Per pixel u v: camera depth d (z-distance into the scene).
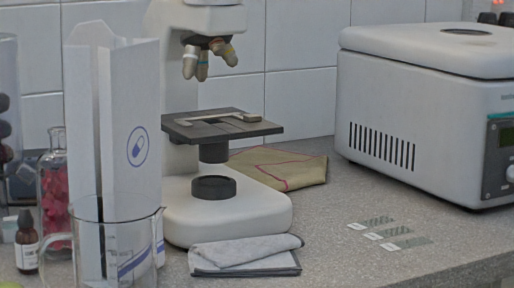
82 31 0.946
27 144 1.398
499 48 1.233
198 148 1.272
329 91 1.691
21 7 1.336
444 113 1.247
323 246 1.125
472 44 1.265
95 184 0.963
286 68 1.625
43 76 1.384
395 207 1.283
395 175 1.369
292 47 1.621
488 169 1.207
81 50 0.921
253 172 1.448
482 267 1.090
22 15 1.340
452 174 1.249
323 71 1.672
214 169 1.291
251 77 1.590
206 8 1.065
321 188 1.371
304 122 1.678
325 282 1.012
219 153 1.143
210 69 1.542
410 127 1.321
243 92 1.589
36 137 1.403
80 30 0.942
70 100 0.935
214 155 1.142
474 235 1.168
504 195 1.240
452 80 1.225
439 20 1.795
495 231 1.183
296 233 1.171
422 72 1.282
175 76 1.221
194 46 1.115
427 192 1.356
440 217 1.240
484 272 1.094
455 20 1.819
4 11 1.323
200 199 1.152
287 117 1.654
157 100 0.994
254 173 1.402
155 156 1.007
